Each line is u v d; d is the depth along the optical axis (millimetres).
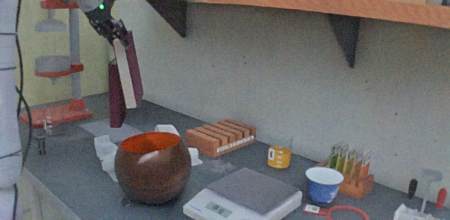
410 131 959
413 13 685
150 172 799
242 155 1189
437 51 878
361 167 942
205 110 1463
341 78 1068
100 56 1875
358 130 1060
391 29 946
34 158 1067
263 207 805
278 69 1207
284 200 857
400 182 1000
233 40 1309
